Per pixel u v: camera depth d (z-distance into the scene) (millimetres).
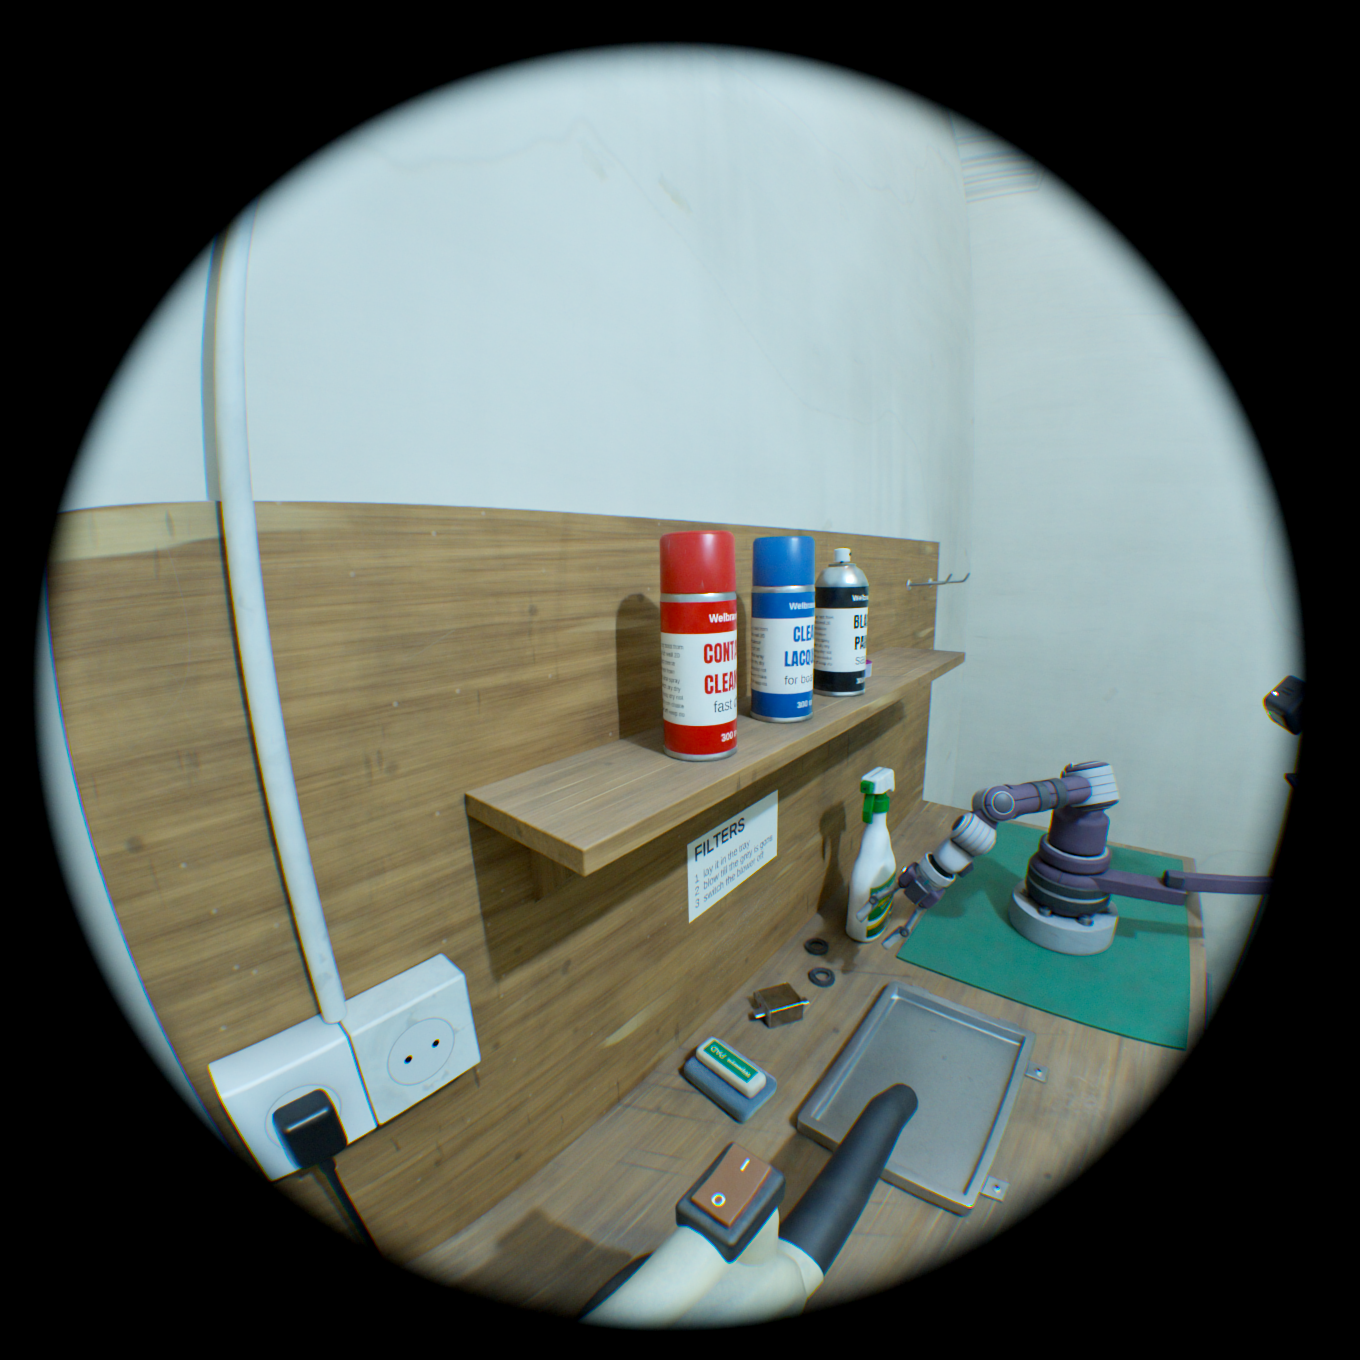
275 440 311
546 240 432
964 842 646
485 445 420
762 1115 586
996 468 1516
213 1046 294
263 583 303
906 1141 533
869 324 923
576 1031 542
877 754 1108
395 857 384
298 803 331
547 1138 526
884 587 1035
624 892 574
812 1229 349
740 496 682
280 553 308
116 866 254
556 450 470
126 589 250
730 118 585
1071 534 1421
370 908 372
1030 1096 567
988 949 831
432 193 353
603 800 398
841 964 833
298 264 299
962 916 922
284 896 327
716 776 438
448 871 417
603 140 456
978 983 760
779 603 555
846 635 671
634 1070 623
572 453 484
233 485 268
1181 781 1327
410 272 355
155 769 269
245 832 308
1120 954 777
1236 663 1200
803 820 881
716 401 626
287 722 322
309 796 335
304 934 322
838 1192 377
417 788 392
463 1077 443
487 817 402
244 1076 285
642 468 550
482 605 415
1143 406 1240
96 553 235
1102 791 637
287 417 314
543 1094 516
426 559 378
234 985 305
